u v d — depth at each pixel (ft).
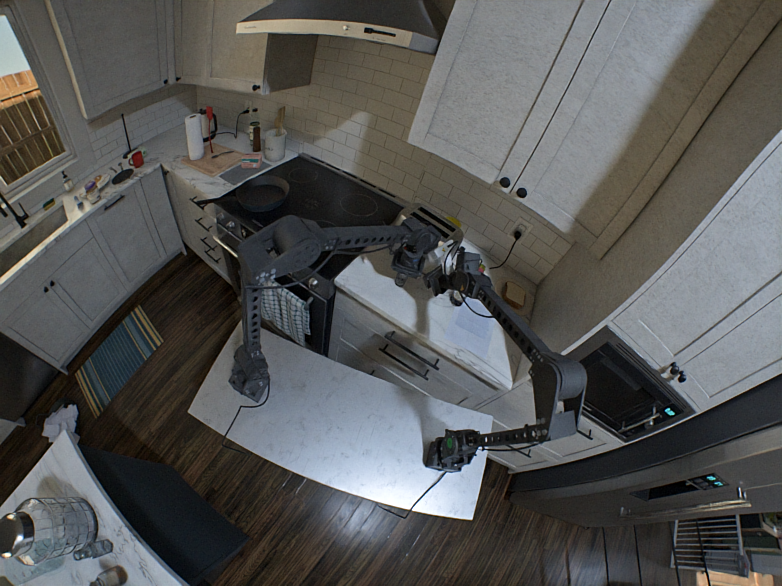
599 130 1.685
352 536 3.793
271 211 3.754
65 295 2.927
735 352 1.112
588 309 2.272
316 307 3.836
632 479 2.136
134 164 3.670
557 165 2.154
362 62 3.146
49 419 2.422
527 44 1.494
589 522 3.689
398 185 4.433
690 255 1.137
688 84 0.853
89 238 3.153
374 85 3.367
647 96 1.178
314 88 3.779
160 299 5.408
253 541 3.216
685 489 1.590
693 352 1.436
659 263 1.386
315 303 3.777
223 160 4.244
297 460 2.270
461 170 3.727
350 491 2.212
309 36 2.876
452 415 2.922
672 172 1.400
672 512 1.710
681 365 1.586
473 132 2.387
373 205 4.352
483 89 2.024
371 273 3.540
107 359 4.037
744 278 0.865
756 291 0.813
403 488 2.336
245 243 1.455
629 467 2.332
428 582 3.357
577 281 2.824
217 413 2.287
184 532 1.888
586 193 2.150
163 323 5.117
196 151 3.992
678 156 1.286
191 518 2.366
